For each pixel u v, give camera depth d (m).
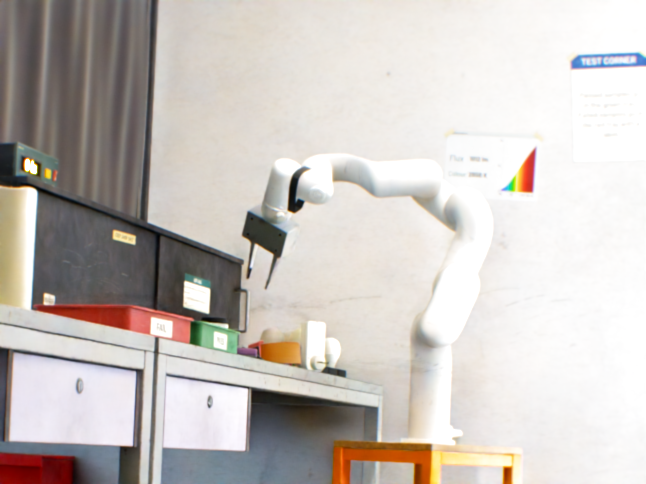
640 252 4.139
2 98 3.699
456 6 4.342
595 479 4.150
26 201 2.319
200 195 4.571
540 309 4.224
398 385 4.346
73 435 2.465
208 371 3.015
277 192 3.780
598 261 4.176
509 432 4.235
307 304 4.446
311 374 3.667
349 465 3.772
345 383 3.954
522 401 4.228
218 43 4.577
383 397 4.359
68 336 2.430
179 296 3.982
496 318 4.263
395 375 4.350
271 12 4.526
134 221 3.682
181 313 3.998
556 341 4.204
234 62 4.557
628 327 4.140
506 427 4.239
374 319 4.379
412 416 3.717
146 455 2.732
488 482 4.248
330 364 4.205
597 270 4.176
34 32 3.847
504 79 4.286
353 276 4.405
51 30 3.957
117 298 3.638
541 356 4.216
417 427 3.702
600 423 4.153
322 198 3.761
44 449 4.696
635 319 4.135
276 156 4.499
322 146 4.454
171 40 4.627
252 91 4.533
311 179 3.750
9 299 2.304
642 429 4.114
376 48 4.415
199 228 4.567
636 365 4.128
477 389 4.271
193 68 4.599
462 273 3.640
